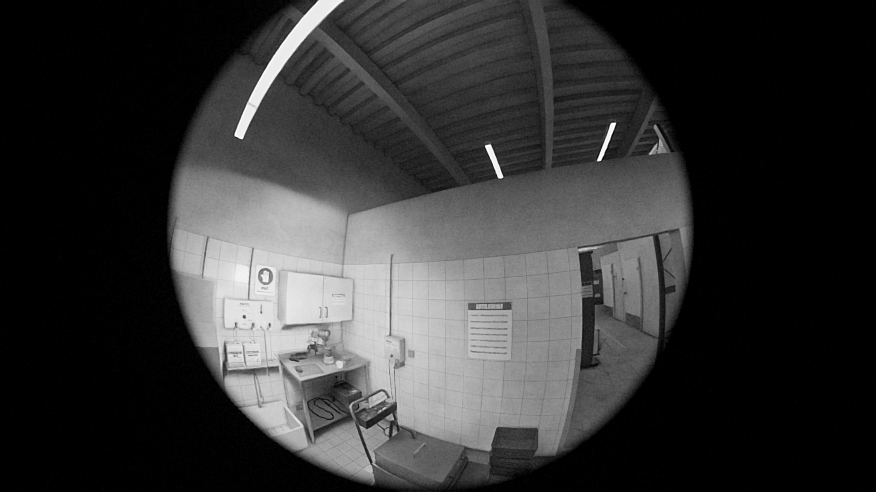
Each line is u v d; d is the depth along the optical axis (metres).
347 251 2.804
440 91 2.490
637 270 3.408
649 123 2.063
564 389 1.089
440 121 3.115
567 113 2.560
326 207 2.643
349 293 2.435
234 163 1.436
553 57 1.656
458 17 1.376
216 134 1.185
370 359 2.132
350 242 2.816
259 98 0.786
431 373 1.727
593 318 2.668
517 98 2.482
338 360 1.950
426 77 2.245
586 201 1.436
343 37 1.457
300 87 2.170
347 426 1.493
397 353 1.875
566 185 1.564
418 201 2.364
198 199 1.062
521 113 2.774
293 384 1.577
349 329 2.424
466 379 1.547
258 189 1.727
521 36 1.524
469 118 3.119
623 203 1.235
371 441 1.303
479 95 2.619
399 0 1.210
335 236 2.732
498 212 1.852
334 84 2.191
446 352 1.726
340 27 1.376
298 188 2.242
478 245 1.872
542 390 1.184
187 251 0.921
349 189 3.087
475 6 1.220
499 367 1.446
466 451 1.186
